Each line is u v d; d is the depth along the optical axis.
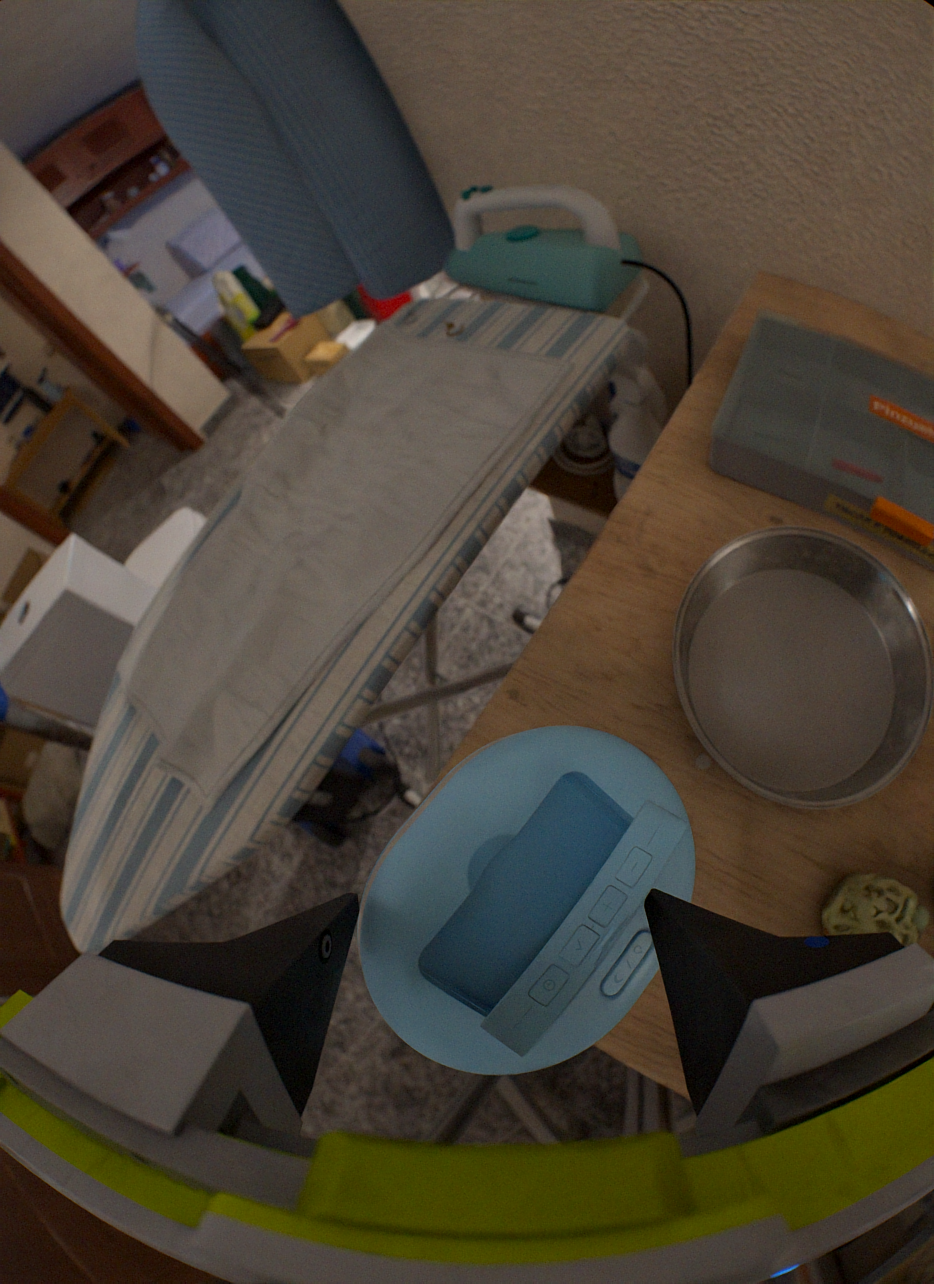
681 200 0.345
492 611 1.320
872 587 0.207
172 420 2.060
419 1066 0.930
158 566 1.231
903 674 0.192
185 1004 0.055
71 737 0.495
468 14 0.188
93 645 0.781
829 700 0.212
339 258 0.510
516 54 0.236
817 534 0.217
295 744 0.349
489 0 0.162
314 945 0.087
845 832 0.195
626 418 0.564
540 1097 0.818
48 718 0.466
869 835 0.189
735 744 0.224
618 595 0.287
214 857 0.338
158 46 0.136
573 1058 0.841
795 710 0.218
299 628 0.372
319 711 0.352
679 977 0.082
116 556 2.205
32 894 1.093
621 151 0.321
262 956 0.076
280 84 0.265
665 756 0.246
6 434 2.172
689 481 0.298
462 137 0.386
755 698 0.228
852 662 0.213
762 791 0.188
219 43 0.178
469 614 1.340
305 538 0.417
